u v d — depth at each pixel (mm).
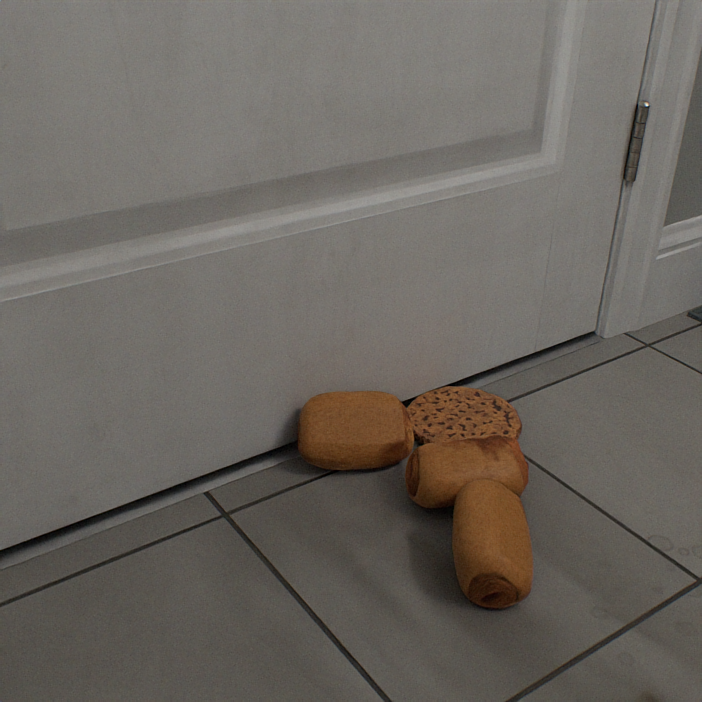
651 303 1219
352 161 853
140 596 775
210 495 896
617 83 1018
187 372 841
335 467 916
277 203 836
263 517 868
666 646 745
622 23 981
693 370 1136
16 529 805
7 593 773
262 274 843
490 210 986
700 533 869
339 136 832
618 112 1040
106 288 756
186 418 863
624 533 865
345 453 908
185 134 742
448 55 865
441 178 945
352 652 729
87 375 780
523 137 976
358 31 796
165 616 756
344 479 923
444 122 898
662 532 868
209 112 746
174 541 835
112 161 715
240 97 756
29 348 738
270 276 850
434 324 1011
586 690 704
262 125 780
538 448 981
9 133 660
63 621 748
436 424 989
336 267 892
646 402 1068
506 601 761
